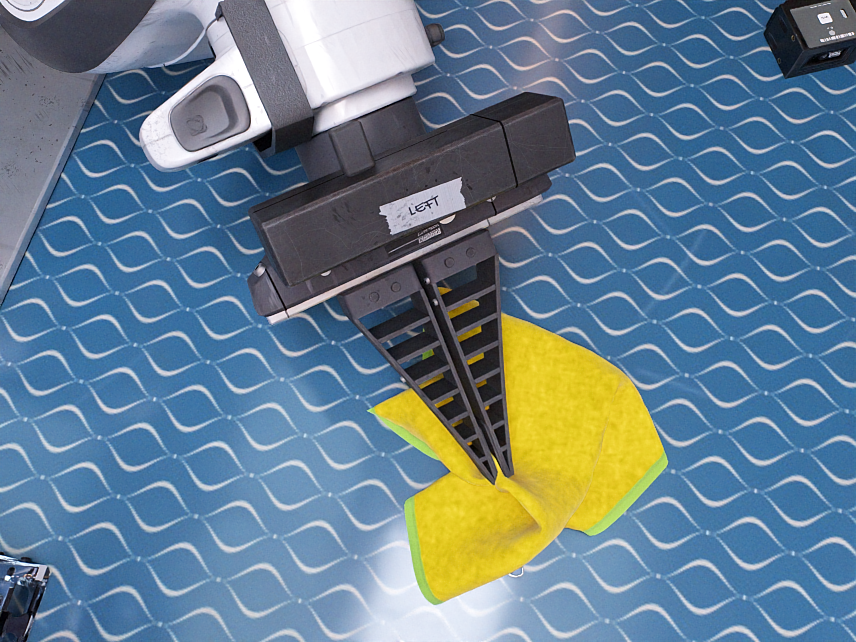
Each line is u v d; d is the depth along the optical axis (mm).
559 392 429
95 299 468
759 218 480
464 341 393
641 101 510
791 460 431
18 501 429
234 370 452
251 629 405
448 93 513
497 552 386
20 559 414
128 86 518
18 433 441
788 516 421
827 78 514
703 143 499
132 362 455
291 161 498
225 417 443
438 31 350
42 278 473
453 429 377
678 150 497
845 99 508
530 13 534
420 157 283
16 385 451
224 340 458
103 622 408
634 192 487
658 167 493
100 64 346
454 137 291
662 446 432
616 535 419
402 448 436
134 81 520
